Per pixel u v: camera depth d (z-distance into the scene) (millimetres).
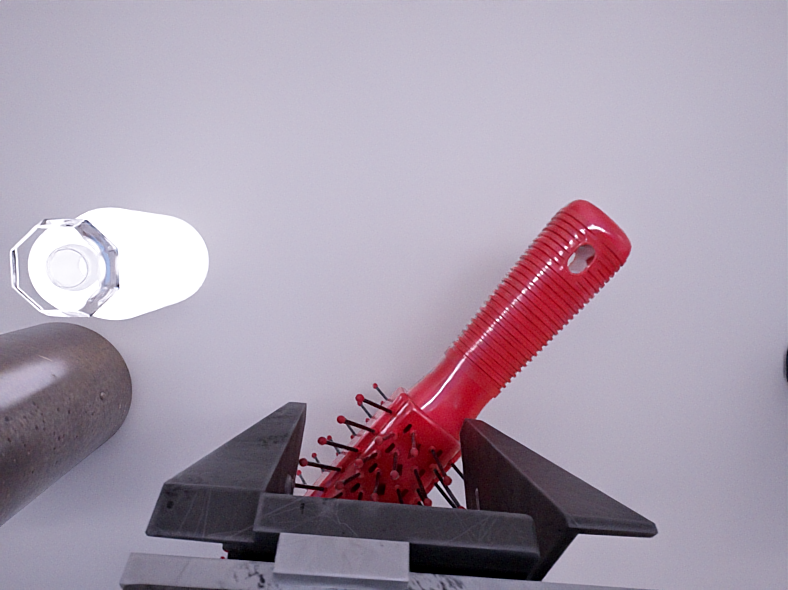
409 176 275
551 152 280
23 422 186
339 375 282
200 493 99
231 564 91
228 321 275
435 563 98
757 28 283
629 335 294
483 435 173
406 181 275
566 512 107
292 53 265
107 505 279
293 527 92
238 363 277
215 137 266
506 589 94
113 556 282
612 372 295
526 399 292
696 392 300
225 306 274
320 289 277
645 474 303
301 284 276
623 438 299
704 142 287
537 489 122
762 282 297
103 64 258
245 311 275
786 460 309
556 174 282
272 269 274
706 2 279
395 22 267
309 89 267
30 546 278
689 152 286
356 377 283
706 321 297
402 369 285
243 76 264
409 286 281
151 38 259
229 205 269
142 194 265
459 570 100
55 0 253
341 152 271
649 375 297
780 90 287
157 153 264
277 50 264
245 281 274
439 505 294
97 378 241
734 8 281
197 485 100
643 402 298
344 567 88
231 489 100
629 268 290
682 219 290
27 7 253
